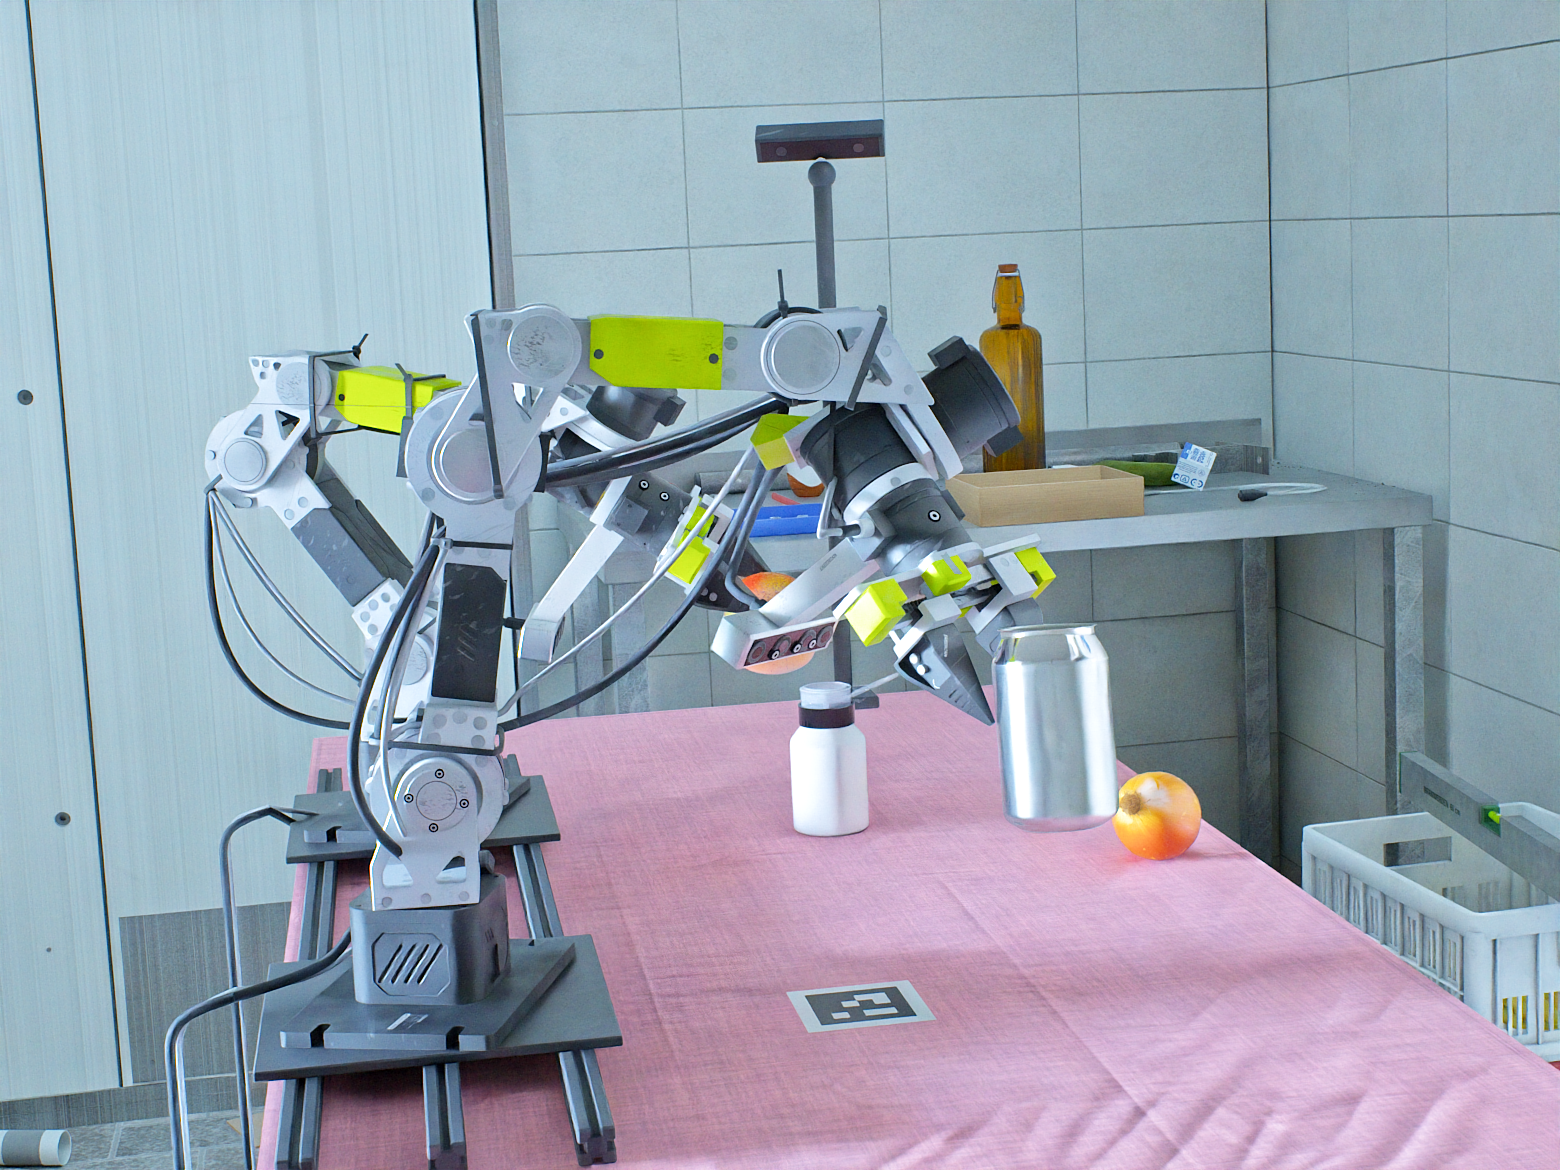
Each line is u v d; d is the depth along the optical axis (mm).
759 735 2256
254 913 3467
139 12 3281
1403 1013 1410
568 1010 1402
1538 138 2875
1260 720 3736
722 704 3630
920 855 1807
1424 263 3196
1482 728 3125
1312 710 3676
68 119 3281
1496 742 3089
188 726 3416
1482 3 2988
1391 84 3255
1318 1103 1276
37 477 3333
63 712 3381
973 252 3615
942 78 3573
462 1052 1339
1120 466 3354
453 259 3405
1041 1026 1416
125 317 3329
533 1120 1303
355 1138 1288
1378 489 3235
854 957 1564
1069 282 3650
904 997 1479
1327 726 3623
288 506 1855
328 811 1919
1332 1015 1412
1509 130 2943
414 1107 1330
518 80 3454
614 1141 1267
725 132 3521
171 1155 3321
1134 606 3736
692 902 1709
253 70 3320
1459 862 2875
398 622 1349
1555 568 2908
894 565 1388
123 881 3427
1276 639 3801
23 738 3374
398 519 3436
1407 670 3185
